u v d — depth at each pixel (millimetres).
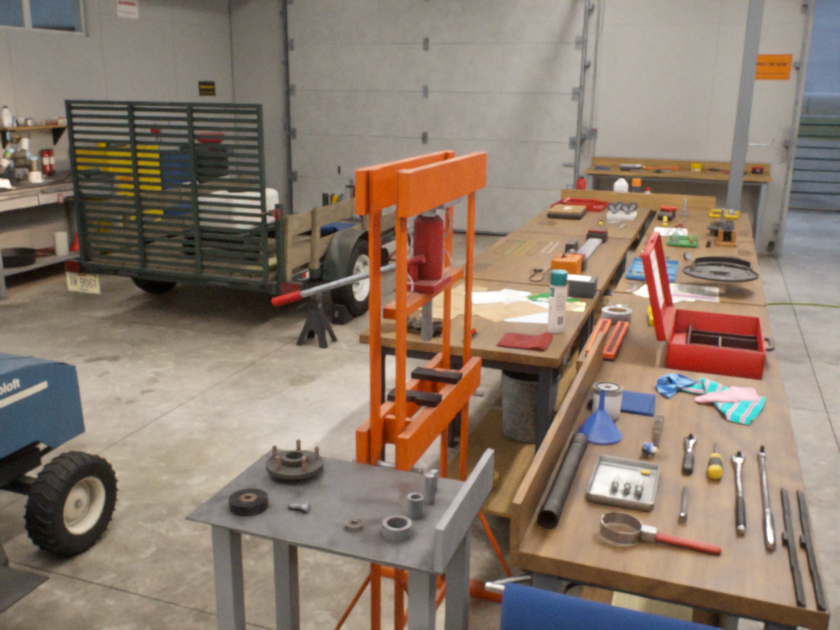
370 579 2267
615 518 1645
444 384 2628
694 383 2420
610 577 1498
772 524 1624
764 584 1455
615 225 5516
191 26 9762
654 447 1948
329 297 6956
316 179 10579
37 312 6391
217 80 10377
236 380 4978
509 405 3625
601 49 9041
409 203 1933
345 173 10417
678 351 2652
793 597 1419
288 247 5471
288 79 10376
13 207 6774
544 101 9339
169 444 4083
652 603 2394
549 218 5777
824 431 4340
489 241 9581
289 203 10754
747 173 8698
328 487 1995
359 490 1982
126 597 2865
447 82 9670
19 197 6822
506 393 3627
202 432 4229
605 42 9008
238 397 4708
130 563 3068
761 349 2689
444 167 2155
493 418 3902
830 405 4701
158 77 9289
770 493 1784
